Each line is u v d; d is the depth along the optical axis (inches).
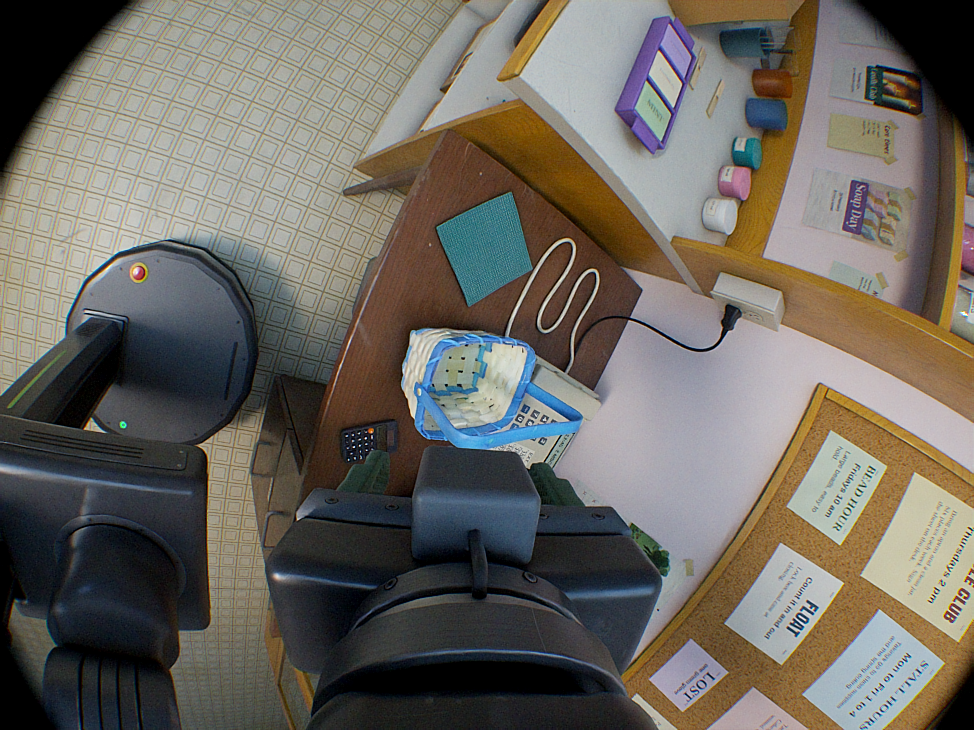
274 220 35.80
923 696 8.69
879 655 12.72
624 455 32.04
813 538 18.99
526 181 24.66
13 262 16.30
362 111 34.83
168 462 11.33
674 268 27.41
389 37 30.85
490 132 18.93
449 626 2.24
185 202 28.49
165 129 22.87
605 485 32.82
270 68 26.05
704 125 19.18
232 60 22.99
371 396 22.18
